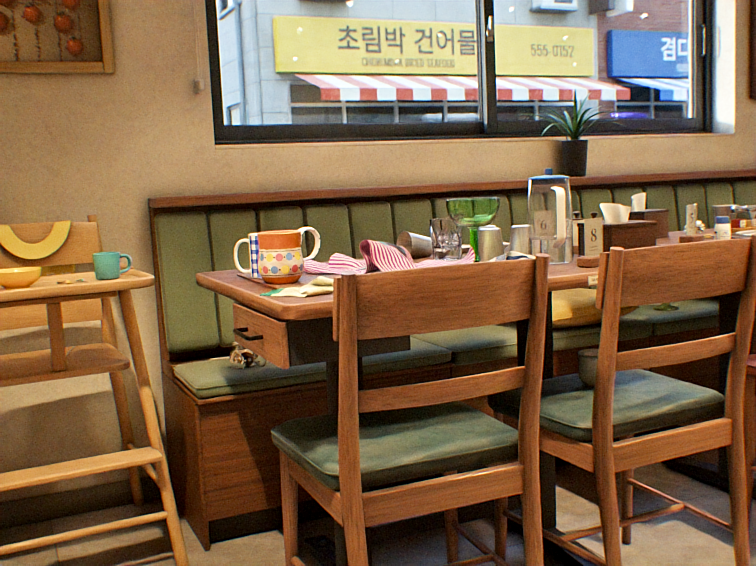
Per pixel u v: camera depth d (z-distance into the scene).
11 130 2.330
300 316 1.459
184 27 2.499
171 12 2.480
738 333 1.723
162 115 2.496
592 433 1.620
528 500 1.541
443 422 1.668
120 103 2.443
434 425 1.645
